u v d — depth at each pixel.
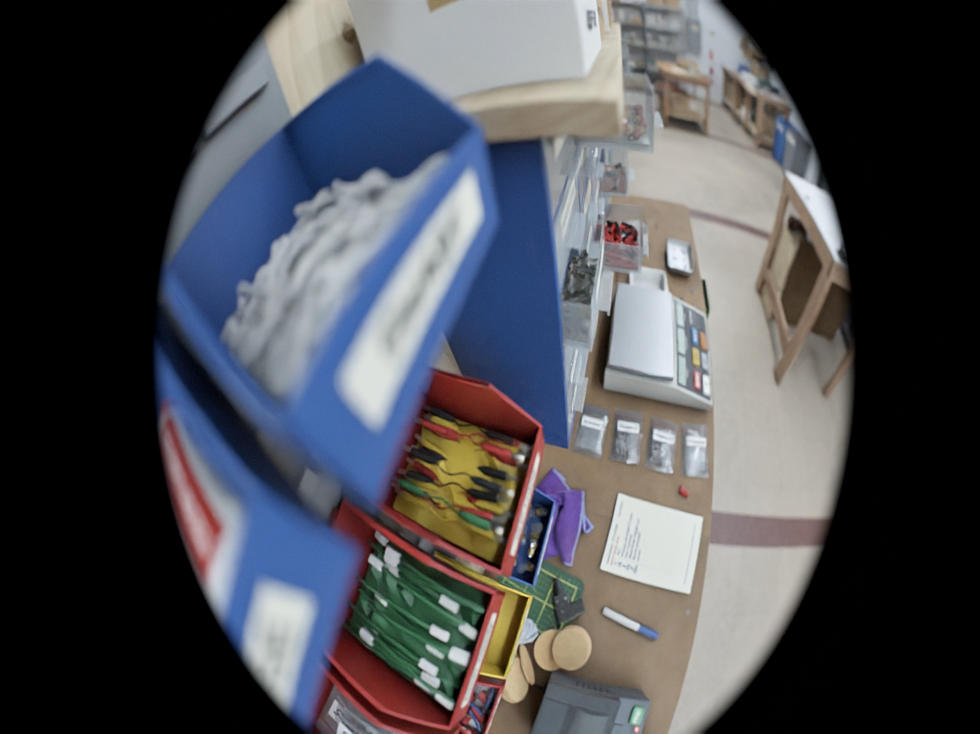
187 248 0.073
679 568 0.462
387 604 0.200
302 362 0.063
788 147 2.279
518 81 0.142
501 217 0.208
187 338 0.086
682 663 0.359
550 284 0.234
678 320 0.696
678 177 2.774
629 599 0.470
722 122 3.681
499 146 0.169
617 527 0.548
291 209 0.137
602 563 0.519
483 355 0.345
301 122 0.111
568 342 0.367
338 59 0.143
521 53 0.129
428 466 0.269
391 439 0.077
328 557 0.055
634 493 0.579
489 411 0.262
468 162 0.094
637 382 0.650
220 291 0.100
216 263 0.094
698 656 0.842
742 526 1.079
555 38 0.117
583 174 0.355
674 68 3.258
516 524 0.212
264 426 0.144
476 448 0.273
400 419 0.080
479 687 0.291
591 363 0.773
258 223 0.116
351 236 0.094
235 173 0.093
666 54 4.272
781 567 0.850
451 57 0.141
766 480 1.130
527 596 0.335
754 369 1.477
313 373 0.050
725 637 0.828
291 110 0.124
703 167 2.834
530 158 0.168
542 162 0.167
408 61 0.147
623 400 0.697
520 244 0.218
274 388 0.067
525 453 0.250
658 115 3.965
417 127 0.103
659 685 0.352
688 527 0.497
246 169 0.099
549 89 0.124
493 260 0.240
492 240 0.226
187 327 0.085
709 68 3.913
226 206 0.093
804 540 0.836
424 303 0.084
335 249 0.101
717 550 1.080
